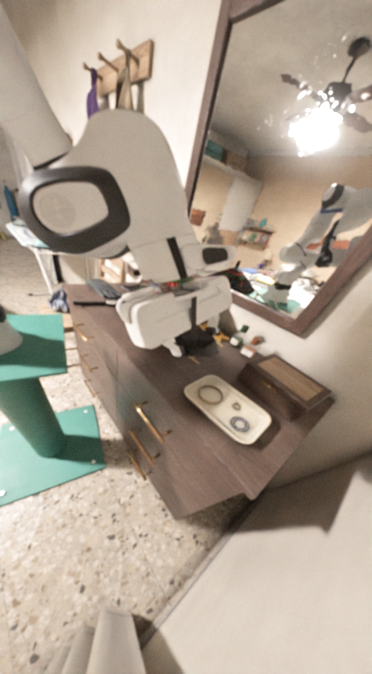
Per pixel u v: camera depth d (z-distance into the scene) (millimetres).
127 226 216
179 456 581
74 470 972
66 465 983
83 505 879
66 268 2527
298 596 364
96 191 190
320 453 738
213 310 337
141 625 658
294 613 341
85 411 1232
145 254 238
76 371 1512
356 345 552
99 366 964
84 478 962
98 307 830
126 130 179
